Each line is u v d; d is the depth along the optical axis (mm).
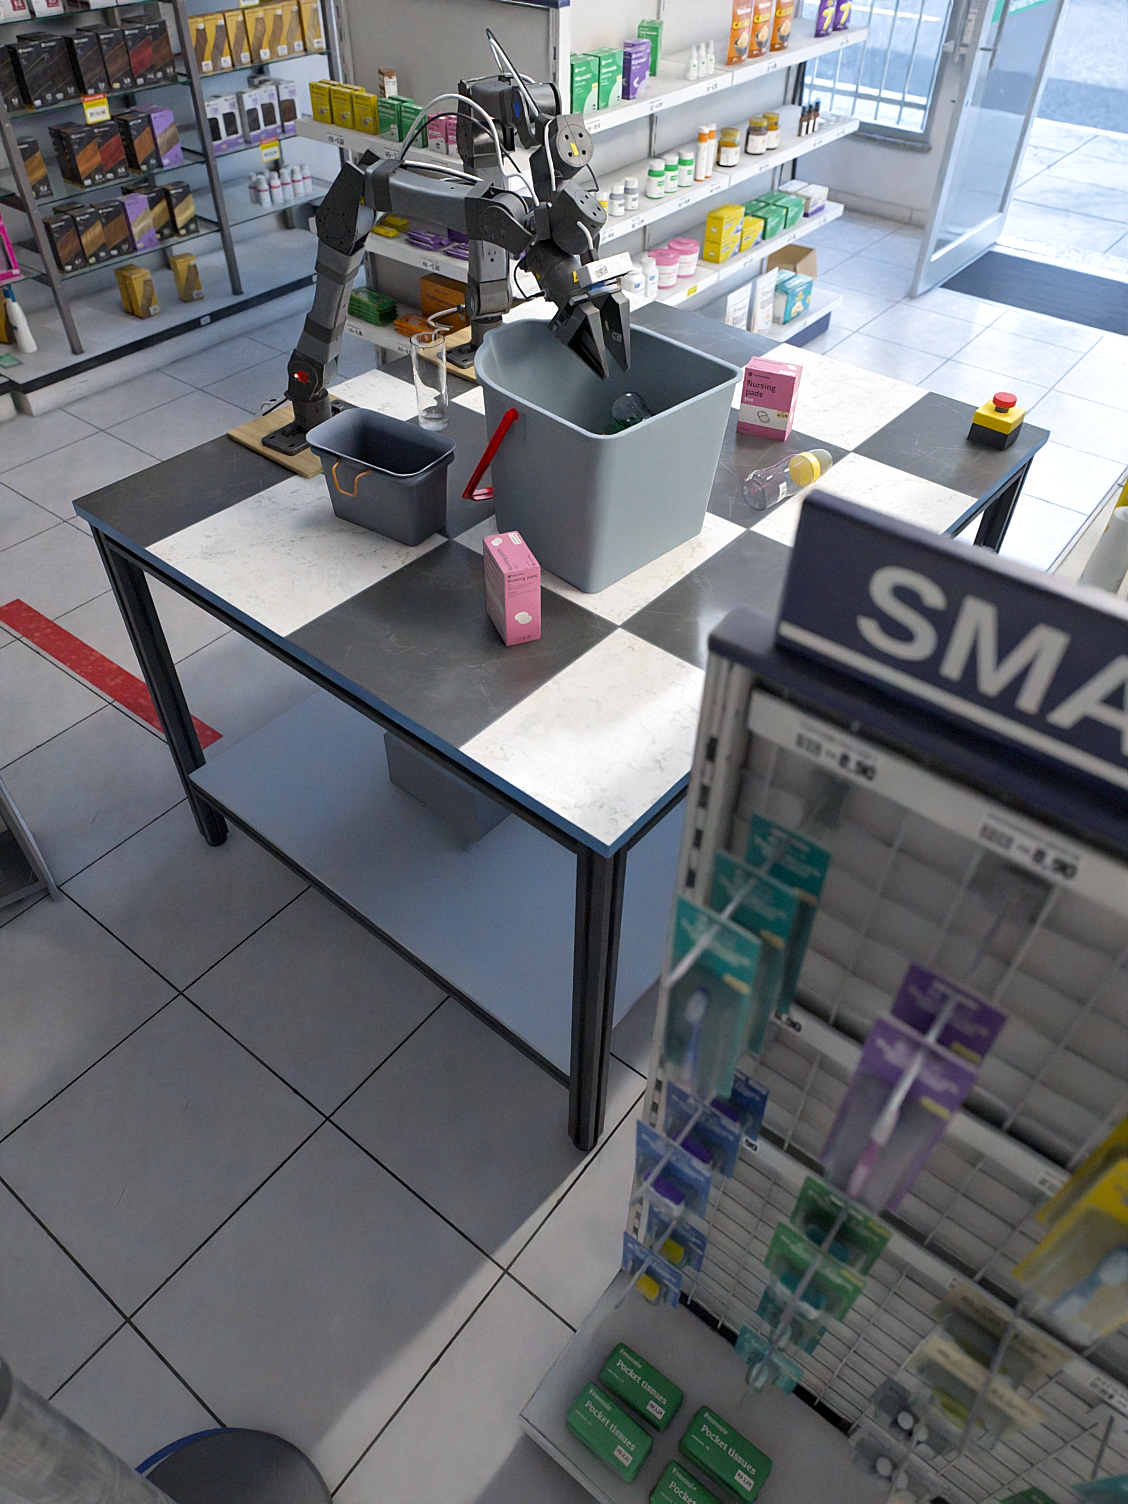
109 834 2252
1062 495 3342
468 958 1764
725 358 2082
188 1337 1552
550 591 1505
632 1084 1855
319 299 1612
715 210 3403
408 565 1546
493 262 1909
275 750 2115
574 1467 1318
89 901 2123
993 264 4806
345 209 1497
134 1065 1865
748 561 1569
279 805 2007
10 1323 1561
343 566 1541
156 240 3737
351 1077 1855
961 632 570
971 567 545
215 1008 1951
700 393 1509
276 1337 1554
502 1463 1445
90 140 3406
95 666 2651
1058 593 524
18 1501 1405
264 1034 1914
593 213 1426
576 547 1454
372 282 3116
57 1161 1738
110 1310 1576
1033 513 3260
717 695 706
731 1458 1286
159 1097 1822
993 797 644
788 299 3843
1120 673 526
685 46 3246
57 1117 1793
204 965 2018
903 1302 1080
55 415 3610
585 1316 1582
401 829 1968
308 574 1525
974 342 4186
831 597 611
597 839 1171
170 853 2217
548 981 1734
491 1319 1576
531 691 1347
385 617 1454
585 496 1379
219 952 2040
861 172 5218
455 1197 1707
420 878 1885
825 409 1930
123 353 3741
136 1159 1743
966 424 1898
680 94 2892
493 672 1373
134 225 3649
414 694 1339
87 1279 1607
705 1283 1396
